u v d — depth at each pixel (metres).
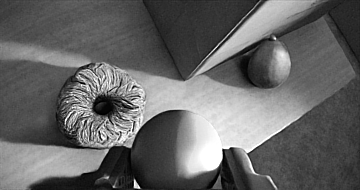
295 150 1.290
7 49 0.277
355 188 1.340
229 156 0.110
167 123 0.100
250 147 0.327
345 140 1.386
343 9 1.458
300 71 0.374
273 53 0.294
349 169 1.353
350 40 1.519
